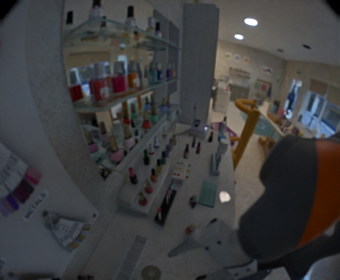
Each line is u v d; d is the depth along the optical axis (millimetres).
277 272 566
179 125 1043
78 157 241
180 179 538
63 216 184
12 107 68
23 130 96
